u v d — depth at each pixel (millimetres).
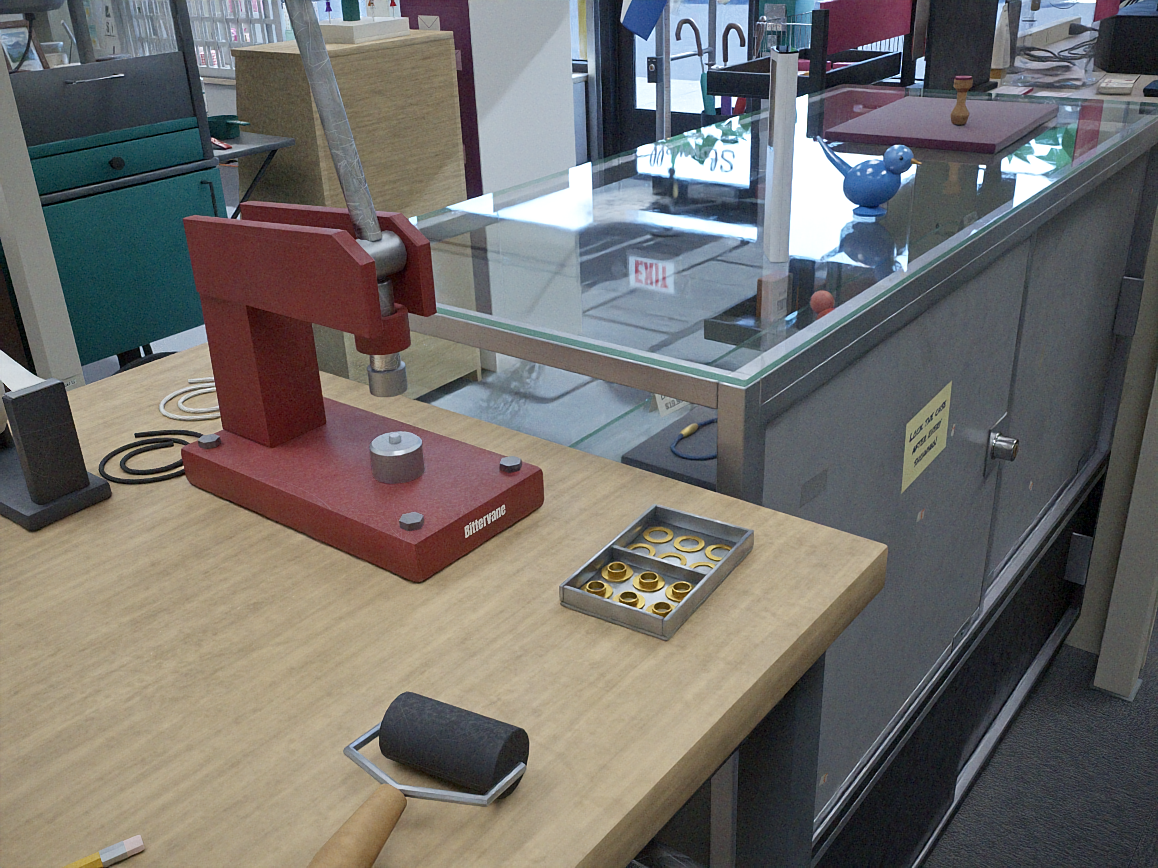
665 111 4480
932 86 1882
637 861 560
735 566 662
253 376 749
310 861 442
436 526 663
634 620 607
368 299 643
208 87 6470
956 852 1618
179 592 663
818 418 869
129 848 473
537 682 573
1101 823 1658
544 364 854
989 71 2079
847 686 1079
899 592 1138
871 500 1008
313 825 489
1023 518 1545
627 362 801
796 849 757
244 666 595
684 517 698
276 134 2716
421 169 2920
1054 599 1850
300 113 2634
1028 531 1583
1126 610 1849
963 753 1593
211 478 764
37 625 638
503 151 3146
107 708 568
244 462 750
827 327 828
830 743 1079
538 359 856
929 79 1865
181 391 941
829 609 626
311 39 625
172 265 2367
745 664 580
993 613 1456
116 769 526
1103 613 1984
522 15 3076
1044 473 1580
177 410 911
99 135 2189
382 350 675
